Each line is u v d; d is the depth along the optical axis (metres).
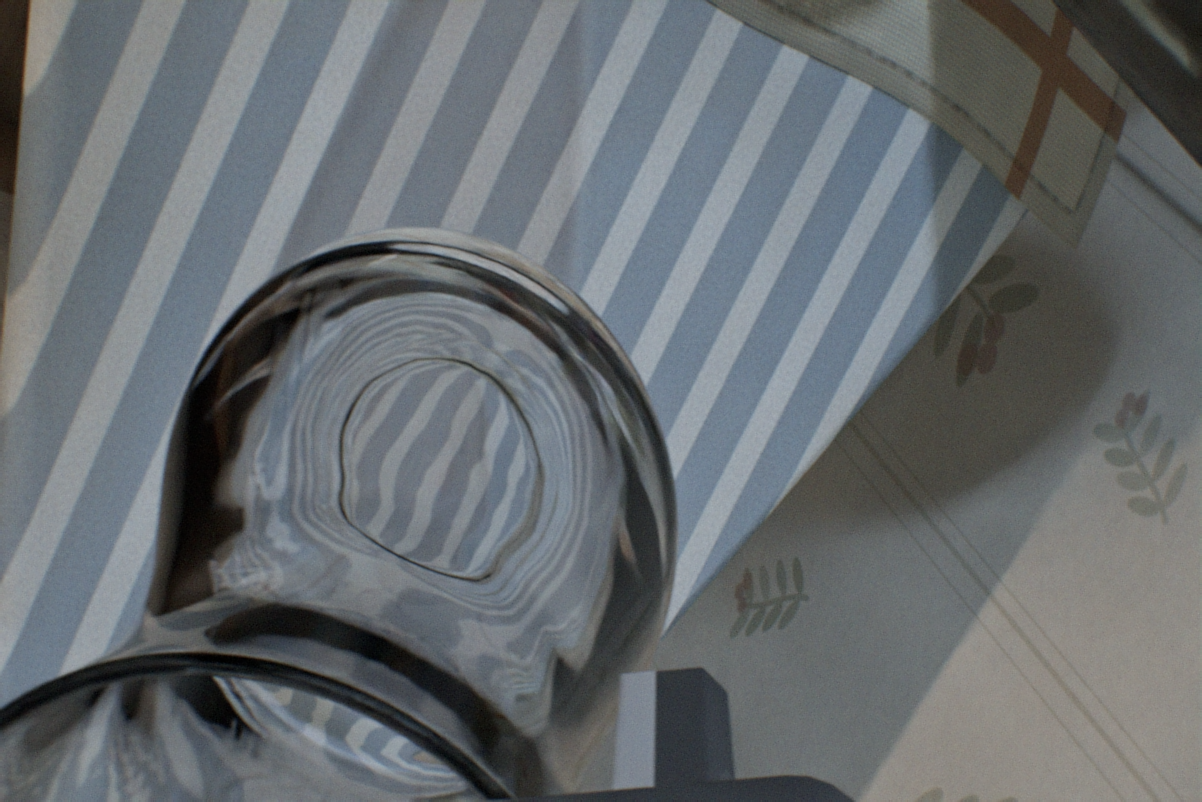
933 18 0.614
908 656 0.806
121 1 0.518
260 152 0.549
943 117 0.630
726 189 0.611
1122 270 0.765
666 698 0.179
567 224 0.595
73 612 0.585
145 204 0.542
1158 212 0.758
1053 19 0.631
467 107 0.567
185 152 0.541
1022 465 0.782
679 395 0.636
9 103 1.431
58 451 0.562
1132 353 0.753
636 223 0.604
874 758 0.808
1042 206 0.660
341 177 0.561
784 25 0.595
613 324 0.616
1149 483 0.734
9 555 0.571
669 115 0.593
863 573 0.836
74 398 0.557
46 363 0.550
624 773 0.162
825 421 0.663
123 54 0.523
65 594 0.581
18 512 0.566
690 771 0.161
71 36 0.517
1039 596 0.762
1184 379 0.732
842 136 0.620
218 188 0.549
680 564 0.664
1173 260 0.748
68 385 0.555
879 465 0.842
